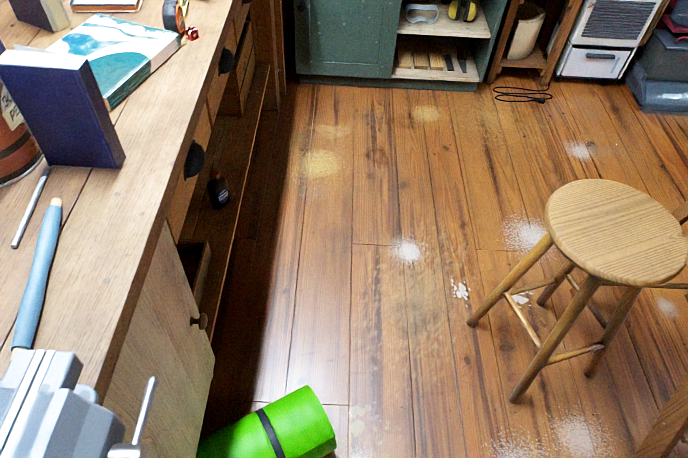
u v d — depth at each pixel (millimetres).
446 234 1899
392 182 2069
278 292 1697
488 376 1537
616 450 1411
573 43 2391
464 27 2299
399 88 2505
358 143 2219
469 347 1597
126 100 890
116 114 862
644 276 1038
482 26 2312
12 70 645
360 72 2385
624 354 1607
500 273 1792
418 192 2038
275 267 1764
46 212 688
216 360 1529
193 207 1585
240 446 1191
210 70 983
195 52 1000
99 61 912
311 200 1981
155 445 850
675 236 1115
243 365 1523
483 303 1539
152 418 829
